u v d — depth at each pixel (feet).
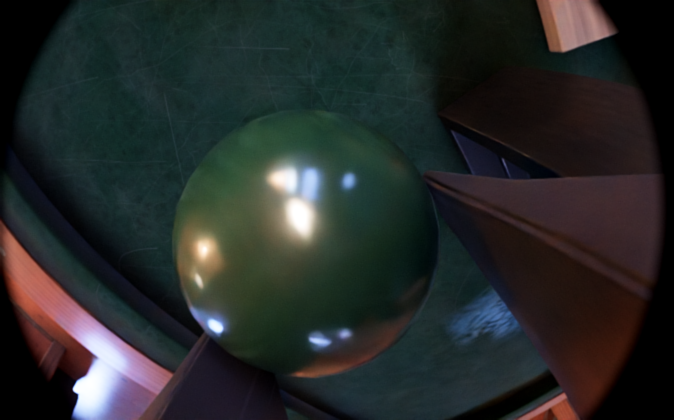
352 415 1.291
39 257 0.539
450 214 0.167
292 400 1.075
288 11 0.477
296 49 0.514
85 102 0.509
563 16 0.434
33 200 0.520
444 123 0.586
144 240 0.698
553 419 4.710
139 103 0.531
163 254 0.724
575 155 0.264
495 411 1.425
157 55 0.489
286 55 0.518
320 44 0.512
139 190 0.628
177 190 0.637
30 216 0.496
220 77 0.527
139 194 0.633
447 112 0.561
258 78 0.535
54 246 0.541
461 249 0.782
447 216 0.182
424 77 0.553
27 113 0.488
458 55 0.532
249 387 0.183
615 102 0.259
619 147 0.222
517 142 0.351
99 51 0.462
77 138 0.546
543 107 0.361
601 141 0.246
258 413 0.173
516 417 1.355
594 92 0.299
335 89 0.557
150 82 0.513
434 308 0.898
